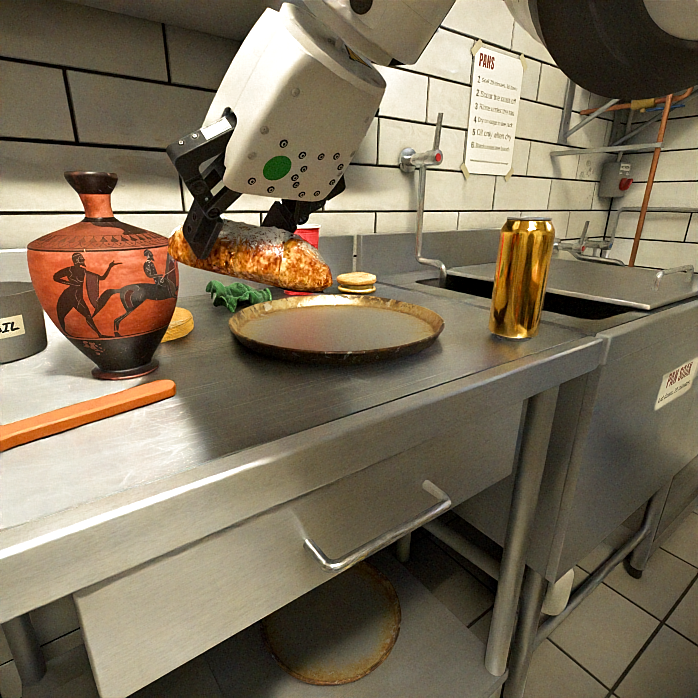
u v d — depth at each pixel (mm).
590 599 1224
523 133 1274
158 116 717
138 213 742
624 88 174
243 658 829
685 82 169
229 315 678
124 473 285
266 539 331
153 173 736
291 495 326
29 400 386
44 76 621
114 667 284
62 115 645
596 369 619
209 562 305
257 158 270
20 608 232
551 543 737
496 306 566
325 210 954
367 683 788
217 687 754
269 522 328
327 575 386
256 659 827
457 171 1161
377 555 1074
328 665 811
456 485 474
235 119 264
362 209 1010
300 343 539
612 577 1296
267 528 329
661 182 1554
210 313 688
